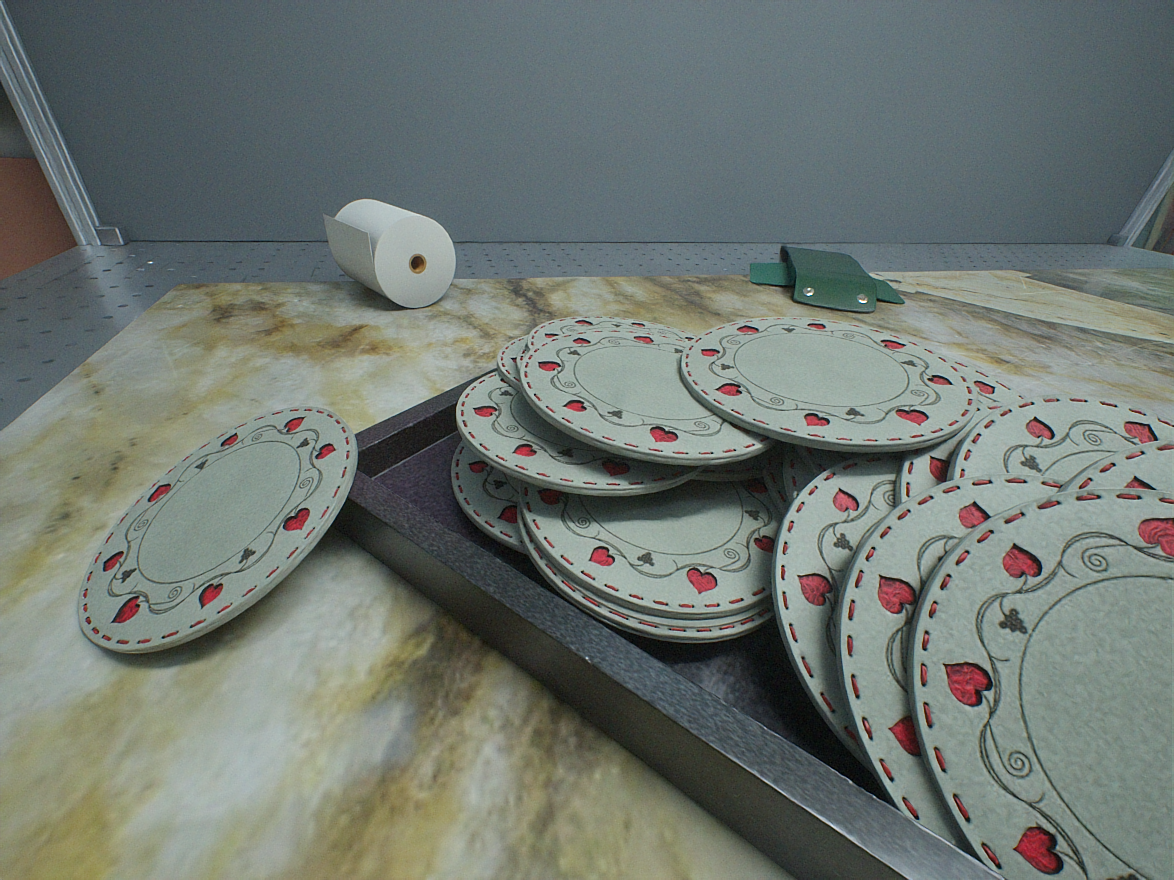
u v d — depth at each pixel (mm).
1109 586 109
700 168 653
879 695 113
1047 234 881
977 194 794
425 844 117
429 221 387
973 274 647
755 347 200
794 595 133
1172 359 426
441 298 438
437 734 137
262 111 503
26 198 563
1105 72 736
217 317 371
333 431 187
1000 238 857
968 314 498
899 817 102
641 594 140
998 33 662
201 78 477
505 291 466
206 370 302
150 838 115
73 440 237
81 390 274
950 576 115
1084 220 886
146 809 119
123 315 367
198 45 465
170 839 115
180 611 145
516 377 204
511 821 122
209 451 201
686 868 116
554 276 523
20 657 148
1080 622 107
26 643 152
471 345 358
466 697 146
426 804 124
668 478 158
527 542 157
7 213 565
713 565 151
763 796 108
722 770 113
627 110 592
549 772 131
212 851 113
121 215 518
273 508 166
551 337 227
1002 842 98
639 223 671
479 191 597
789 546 141
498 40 523
